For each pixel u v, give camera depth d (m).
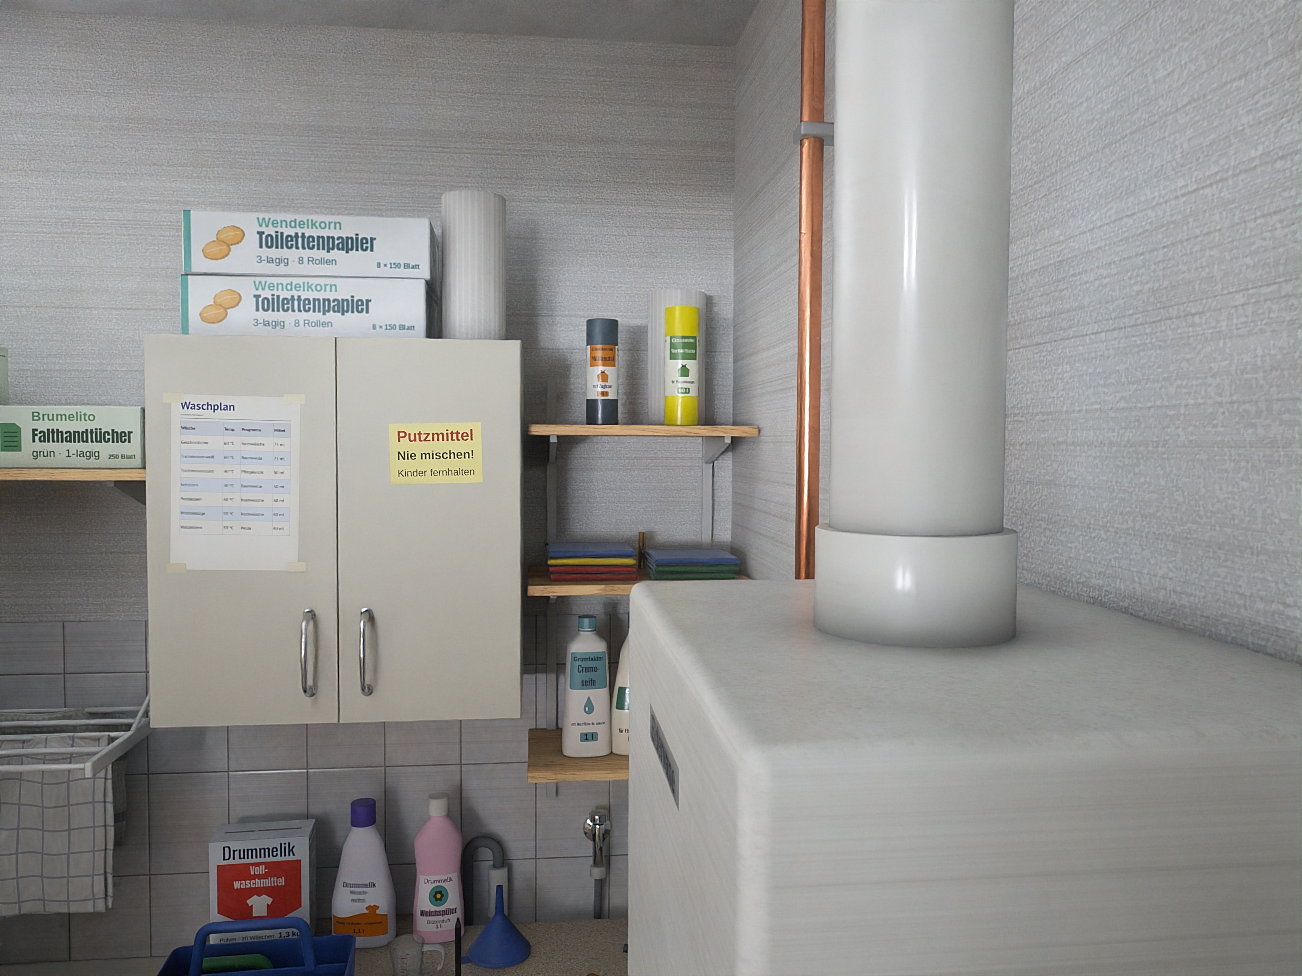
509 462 1.635
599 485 1.983
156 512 1.576
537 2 1.782
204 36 1.861
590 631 1.802
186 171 1.868
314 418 1.597
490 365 1.625
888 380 0.537
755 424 1.794
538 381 1.960
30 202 1.839
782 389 1.598
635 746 0.728
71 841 1.617
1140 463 0.651
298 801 1.937
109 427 1.634
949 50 0.521
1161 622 0.629
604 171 1.957
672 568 1.767
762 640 0.545
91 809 1.621
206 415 1.577
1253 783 0.373
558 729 1.973
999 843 0.362
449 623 1.636
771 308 1.673
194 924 1.924
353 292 1.642
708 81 1.972
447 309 1.695
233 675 1.600
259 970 1.587
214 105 1.869
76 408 1.627
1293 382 0.519
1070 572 0.736
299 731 1.931
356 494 1.610
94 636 1.880
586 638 1.798
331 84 1.891
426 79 1.910
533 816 1.991
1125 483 0.667
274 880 1.810
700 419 1.879
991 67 0.529
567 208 1.952
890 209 0.533
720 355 1.999
